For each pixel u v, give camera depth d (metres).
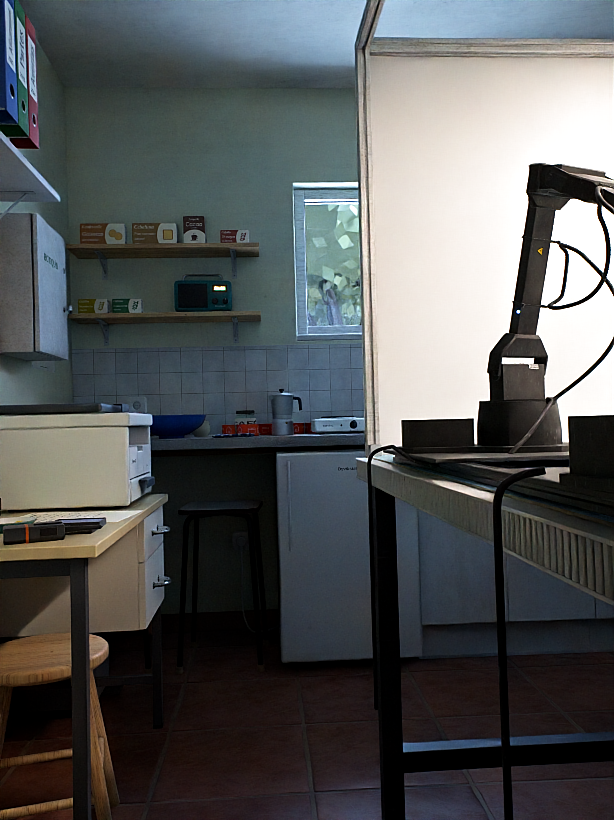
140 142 3.391
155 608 2.130
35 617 1.947
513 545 0.664
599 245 1.732
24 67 1.863
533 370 1.181
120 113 3.388
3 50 1.725
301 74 3.310
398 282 1.690
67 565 1.387
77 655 1.381
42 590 1.949
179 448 2.758
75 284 3.360
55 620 1.950
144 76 3.295
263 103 3.428
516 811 1.780
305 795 1.876
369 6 1.495
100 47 3.041
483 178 1.712
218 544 3.377
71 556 1.368
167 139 3.398
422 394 1.689
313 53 3.127
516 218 1.716
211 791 1.910
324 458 2.790
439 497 0.917
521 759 1.635
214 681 2.720
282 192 3.426
